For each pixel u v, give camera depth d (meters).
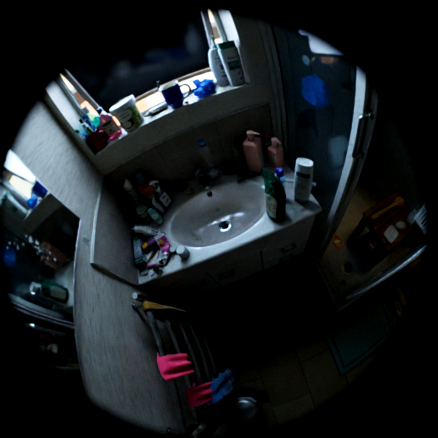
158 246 0.890
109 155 0.791
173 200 1.028
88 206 0.666
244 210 1.008
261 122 0.872
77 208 0.591
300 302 1.272
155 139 0.814
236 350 1.221
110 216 0.800
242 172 0.945
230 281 1.158
